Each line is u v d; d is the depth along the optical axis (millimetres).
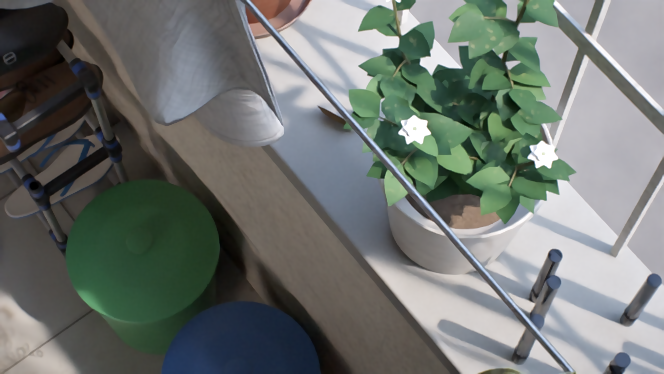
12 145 2012
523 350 1336
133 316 2144
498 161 1180
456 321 1402
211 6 723
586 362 1384
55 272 2481
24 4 910
